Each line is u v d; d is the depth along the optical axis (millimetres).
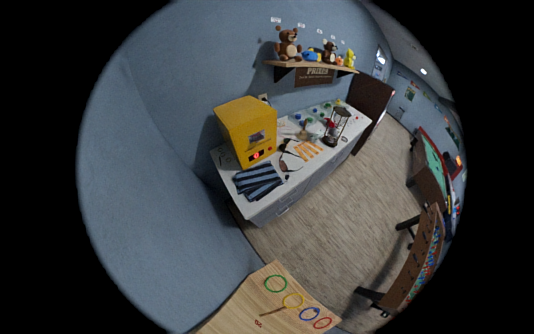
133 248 76
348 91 1340
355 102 1331
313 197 1512
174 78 334
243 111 507
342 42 589
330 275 910
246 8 191
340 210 1382
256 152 633
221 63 426
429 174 778
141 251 92
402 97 2263
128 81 130
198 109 543
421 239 361
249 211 547
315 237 1216
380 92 903
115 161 109
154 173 293
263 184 598
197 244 323
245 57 465
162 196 287
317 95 1051
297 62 471
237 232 1019
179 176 516
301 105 1036
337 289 768
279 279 438
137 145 225
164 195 303
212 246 416
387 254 865
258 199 569
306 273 968
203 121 616
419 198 1219
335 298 686
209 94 522
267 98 775
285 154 743
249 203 570
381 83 810
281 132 865
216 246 450
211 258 336
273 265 487
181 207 381
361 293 543
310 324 213
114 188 90
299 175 656
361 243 1081
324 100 1182
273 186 593
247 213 541
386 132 2467
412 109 2073
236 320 112
